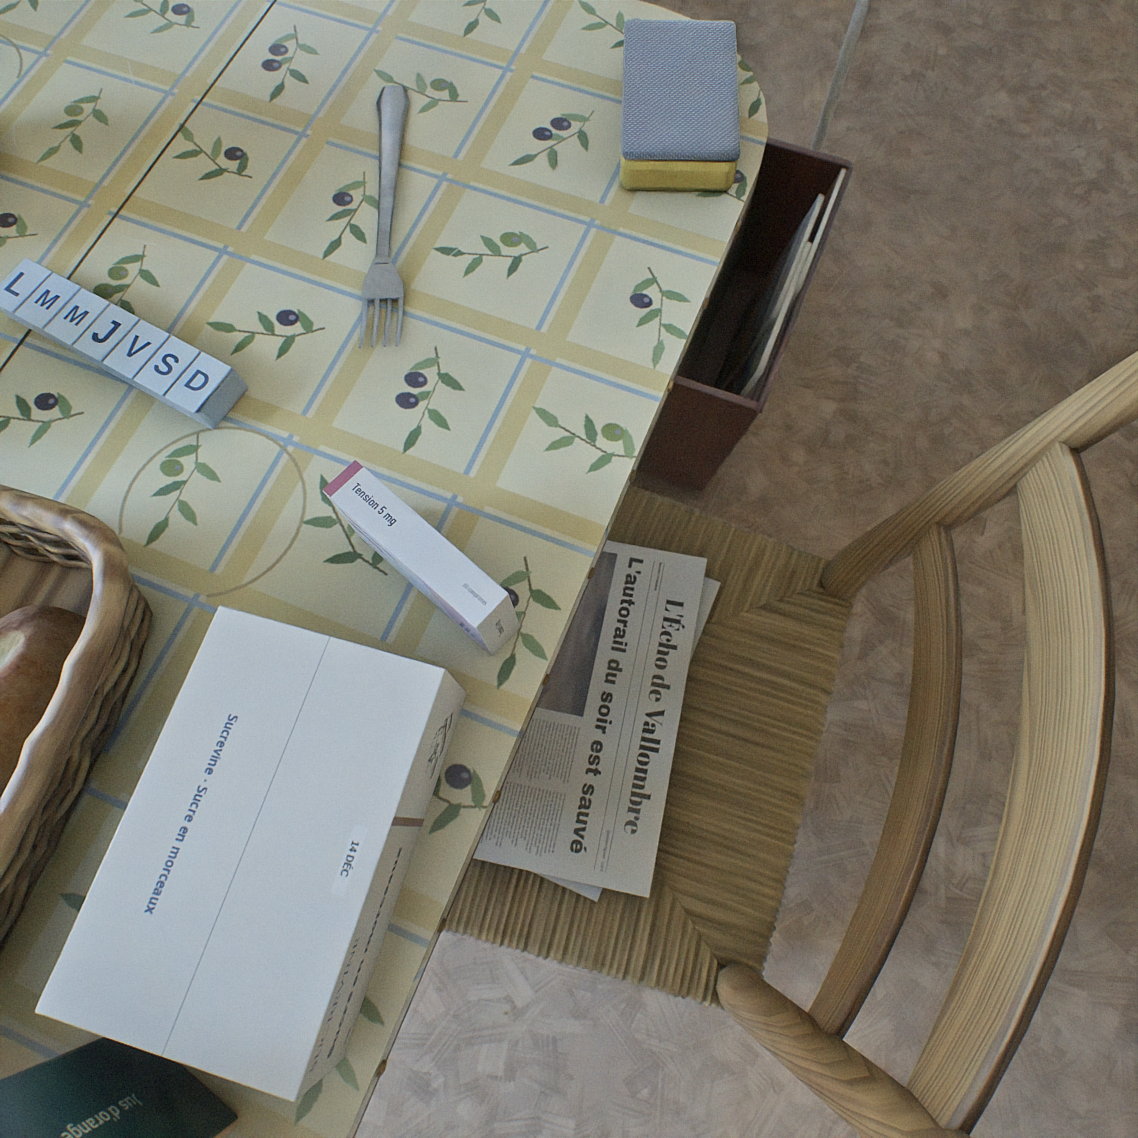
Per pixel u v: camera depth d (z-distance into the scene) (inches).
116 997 11.82
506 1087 38.68
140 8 22.02
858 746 43.79
